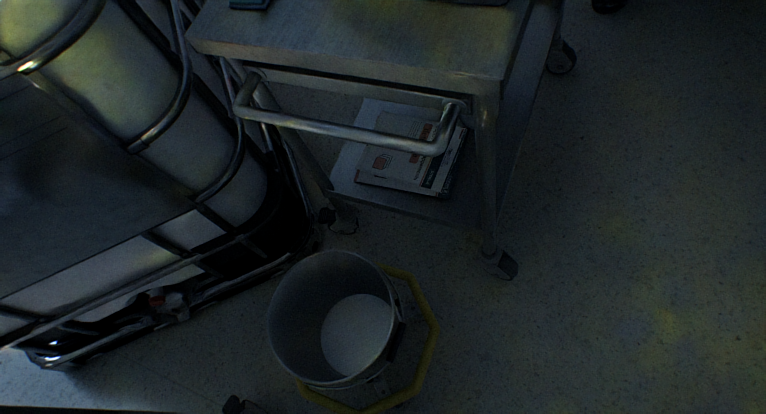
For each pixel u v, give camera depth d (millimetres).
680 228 1238
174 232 1098
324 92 1742
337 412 1143
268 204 1183
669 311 1161
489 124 668
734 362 1084
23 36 615
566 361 1169
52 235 900
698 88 1395
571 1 1648
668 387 1094
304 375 977
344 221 1344
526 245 1318
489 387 1186
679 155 1322
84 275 1113
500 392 1175
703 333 1124
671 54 1465
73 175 792
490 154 742
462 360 1229
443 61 568
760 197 1223
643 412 1085
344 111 1681
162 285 1292
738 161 1276
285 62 674
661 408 1080
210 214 1055
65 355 1386
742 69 1387
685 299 1164
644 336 1151
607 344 1163
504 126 1176
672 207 1266
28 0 596
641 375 1118
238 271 1375
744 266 1164
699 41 1461
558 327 1207
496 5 582
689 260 1200
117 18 725
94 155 773
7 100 637
